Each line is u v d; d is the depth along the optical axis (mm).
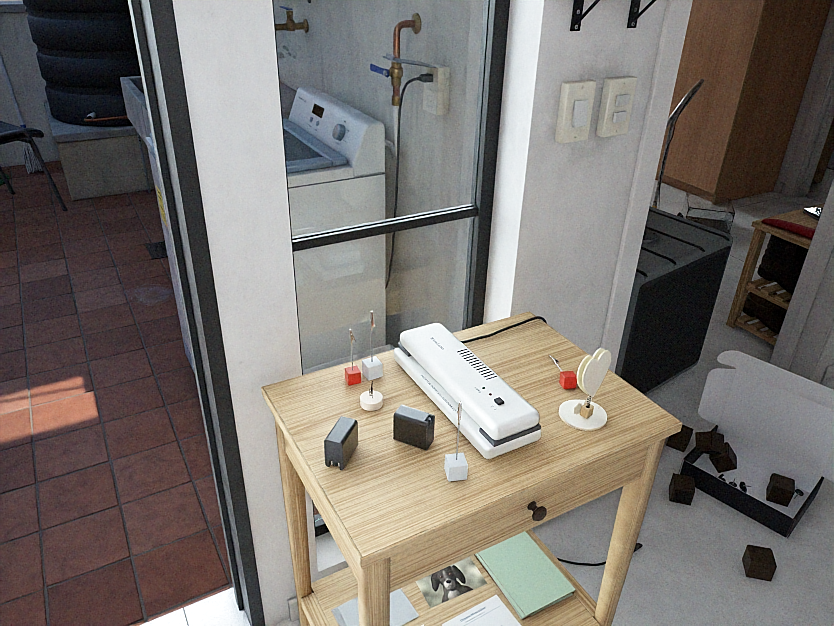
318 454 1064
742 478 2057
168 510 1892
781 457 2037
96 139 3877
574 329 1643
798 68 3973
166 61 921
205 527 1842
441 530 947
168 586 1675
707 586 1713
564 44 1242
